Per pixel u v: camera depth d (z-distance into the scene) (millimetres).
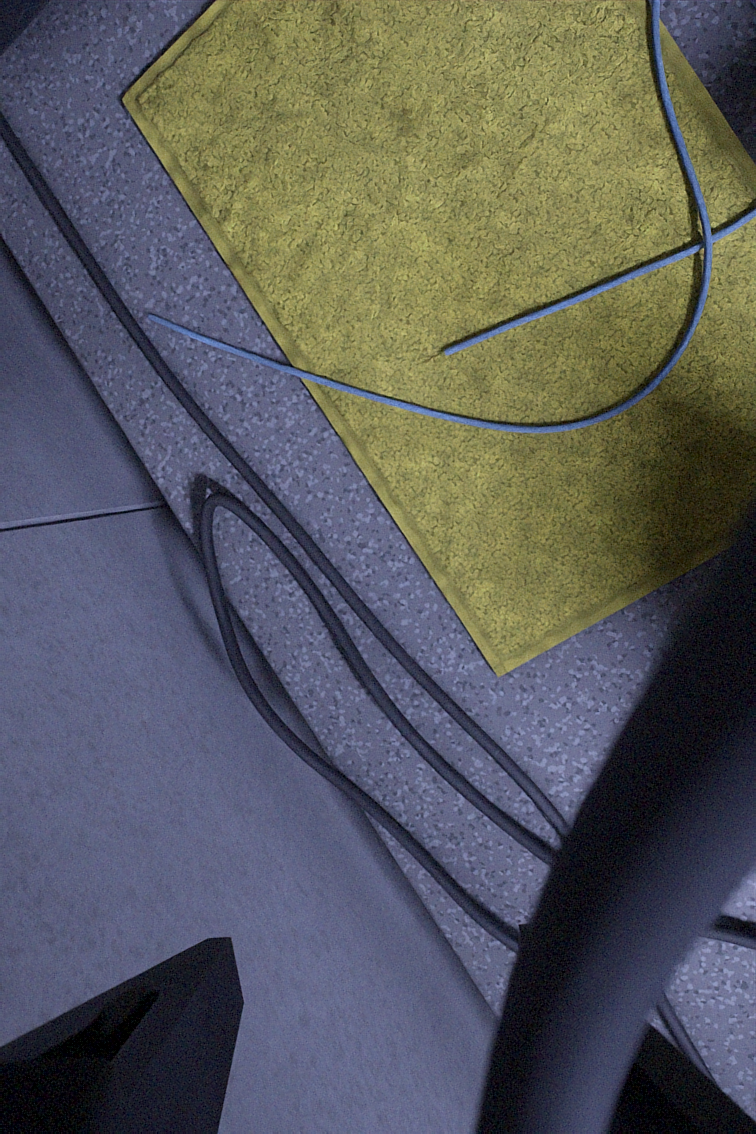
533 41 286
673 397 291
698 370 287
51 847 240
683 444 293
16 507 320
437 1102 340
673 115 274
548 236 295
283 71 313
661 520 299
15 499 323
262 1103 255
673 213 282
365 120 307
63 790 257
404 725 331
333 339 324
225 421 348
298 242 322
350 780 357
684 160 276
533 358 303
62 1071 68
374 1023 333
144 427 359
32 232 361
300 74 312
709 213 279
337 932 347
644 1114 89
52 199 349
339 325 322
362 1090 301
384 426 324
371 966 355
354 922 364
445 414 313
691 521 296
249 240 328
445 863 350
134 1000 94
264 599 355
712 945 322
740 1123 80
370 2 300
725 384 285
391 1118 307
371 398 320
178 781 312
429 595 333
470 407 313
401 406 317
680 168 279
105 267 353
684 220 281
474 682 333
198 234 338
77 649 304
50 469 358
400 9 297
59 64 344
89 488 378
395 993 360
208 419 345
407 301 313
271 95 316
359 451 328
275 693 426
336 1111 283
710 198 278
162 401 355
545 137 290
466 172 300
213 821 316
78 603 321
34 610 295
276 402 340
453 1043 379
